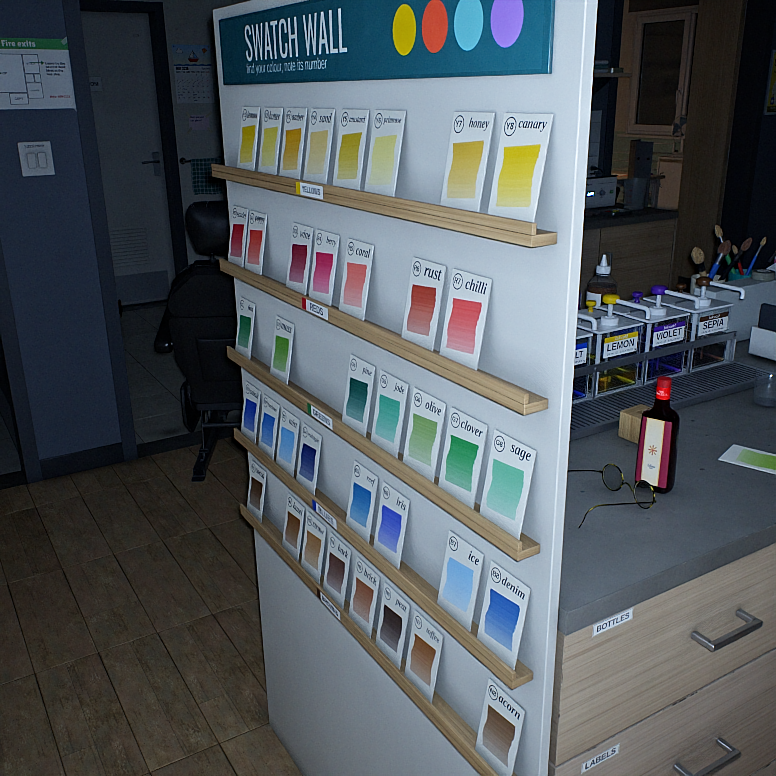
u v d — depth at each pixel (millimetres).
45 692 2166
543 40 792
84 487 3293
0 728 2046
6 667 2263
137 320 5707
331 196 1163
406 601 1275
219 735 2012
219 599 2552
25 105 2946
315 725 1749
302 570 1545
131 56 5631
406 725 1360
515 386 932
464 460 1036
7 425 3797
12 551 2839
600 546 1100
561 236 829
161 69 5601
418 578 1213
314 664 1683
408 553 1240
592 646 1031
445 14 913
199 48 5698
